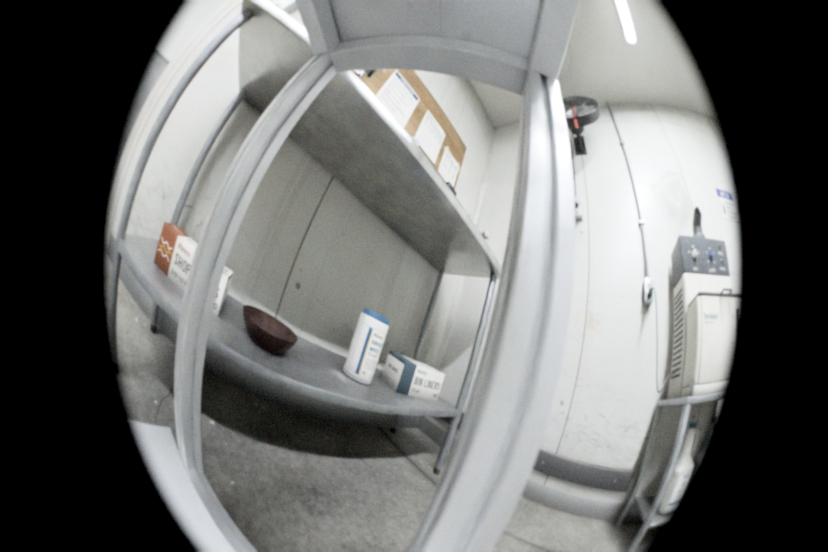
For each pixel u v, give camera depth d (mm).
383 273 1022
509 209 1402
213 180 433
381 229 1004
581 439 573
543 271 106
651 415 330
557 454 618
